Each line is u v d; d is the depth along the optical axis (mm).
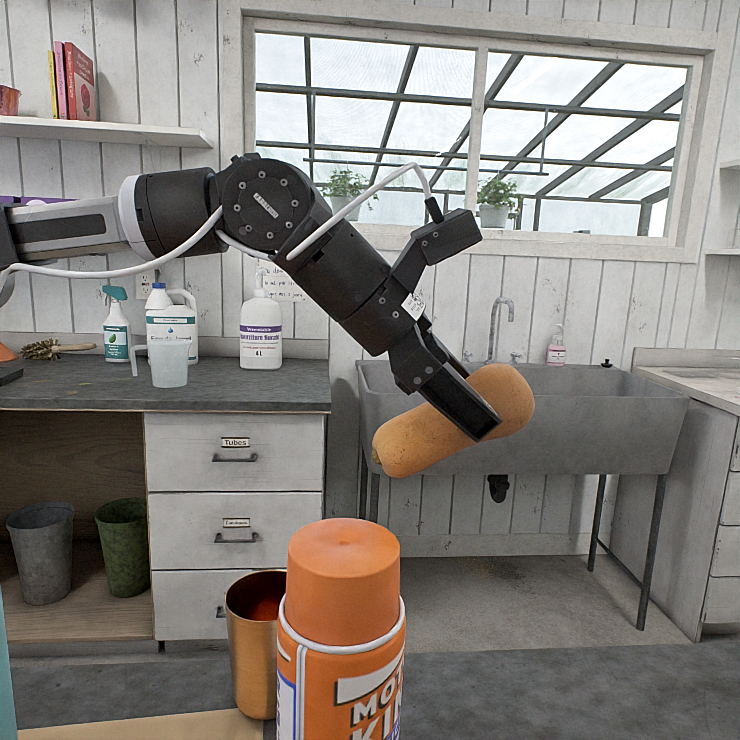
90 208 357
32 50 1870
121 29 1883
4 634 341
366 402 1725
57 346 1940
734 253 2101
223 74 1944
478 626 1986
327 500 2330
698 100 2172
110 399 1500
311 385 1746
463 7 1975
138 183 355
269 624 460
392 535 351
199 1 1888
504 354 2269
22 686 525
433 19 1966
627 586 2272
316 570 309
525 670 572
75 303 2059
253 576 528
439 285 2181
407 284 387
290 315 2148
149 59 1911
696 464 1944
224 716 500
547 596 2181
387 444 403
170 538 1635
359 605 309
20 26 1852
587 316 2270
